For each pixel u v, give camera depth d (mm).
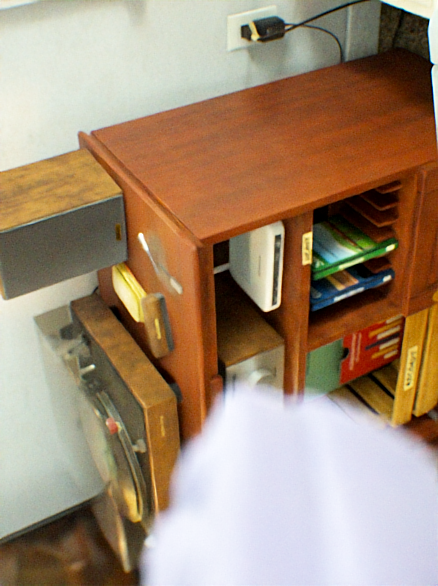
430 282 1602
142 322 1574
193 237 1280
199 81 1735
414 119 1564
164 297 1413
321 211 1753
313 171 1421
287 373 1605
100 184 1431
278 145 1497
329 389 1983
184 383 1474
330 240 1555
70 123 1635
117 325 1611
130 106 1683
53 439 2057
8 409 1934
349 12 1826
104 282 1713
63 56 1555
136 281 1508
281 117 1583
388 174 1408
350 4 1724
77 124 1644
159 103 1714
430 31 535
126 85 1654
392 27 1852
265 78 1815
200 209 1336
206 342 1372
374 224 1570
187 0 1624
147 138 1530
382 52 1818
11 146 1597
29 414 1975
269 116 1588
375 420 1910
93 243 1437
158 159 1468
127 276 1517
